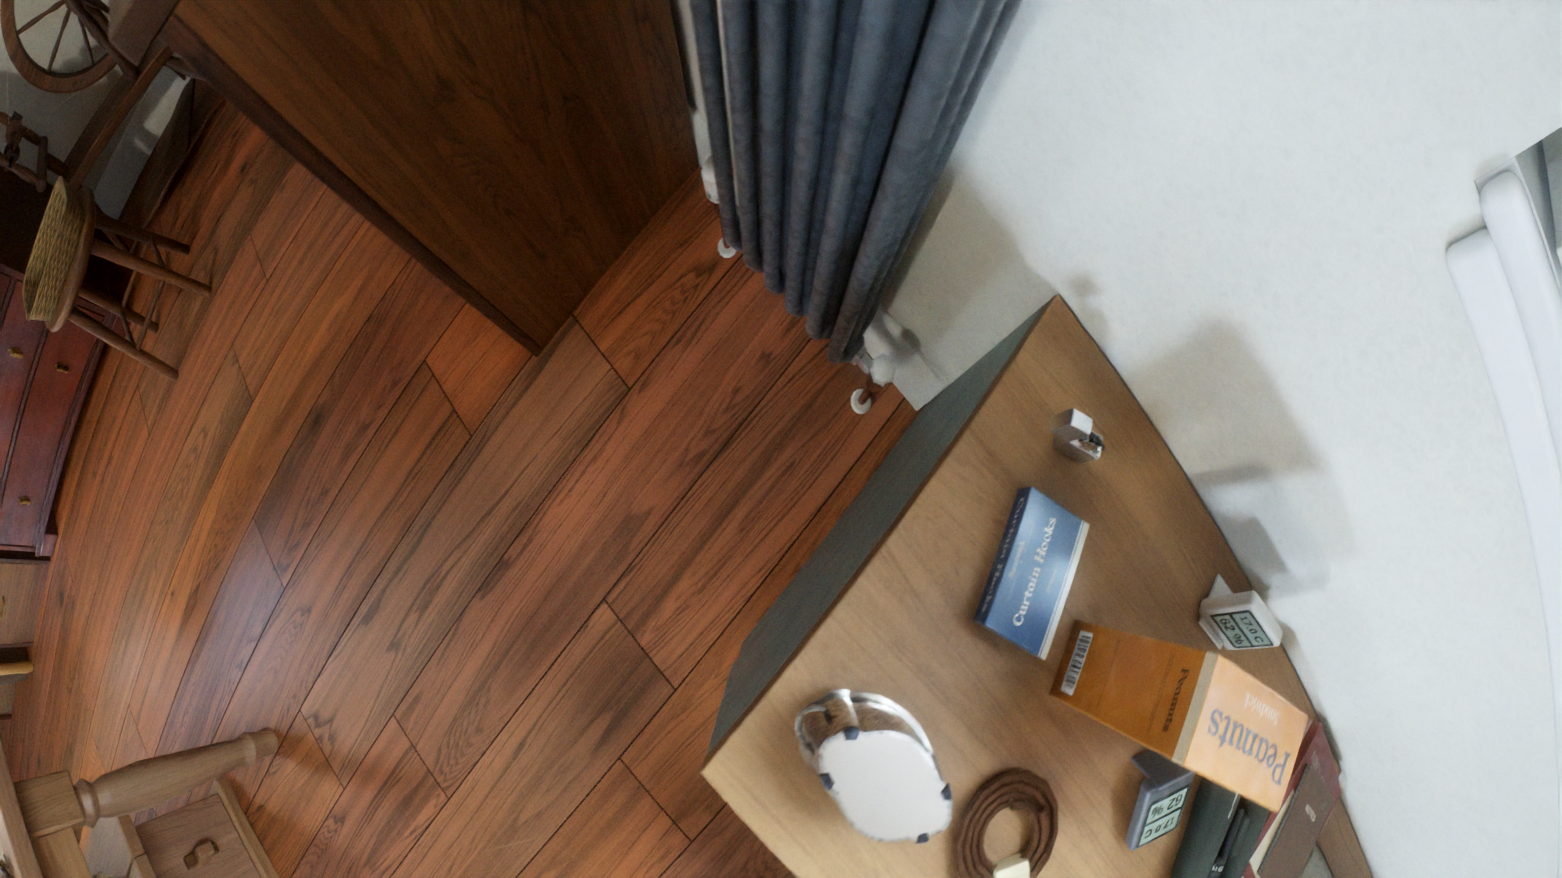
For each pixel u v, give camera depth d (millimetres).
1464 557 200
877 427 1024
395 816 930
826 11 317
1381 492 266
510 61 545
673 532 1002
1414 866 344
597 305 1048
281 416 1024
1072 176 403
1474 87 97
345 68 376
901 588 482
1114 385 503
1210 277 337
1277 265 275
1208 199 300
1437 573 231
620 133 808
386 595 984
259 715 944
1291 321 287
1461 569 206
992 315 648
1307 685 459
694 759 957
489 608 984
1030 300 564
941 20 247
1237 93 234
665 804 947
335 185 443
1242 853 404
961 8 233
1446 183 135
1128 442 497
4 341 587
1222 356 368
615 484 1011
